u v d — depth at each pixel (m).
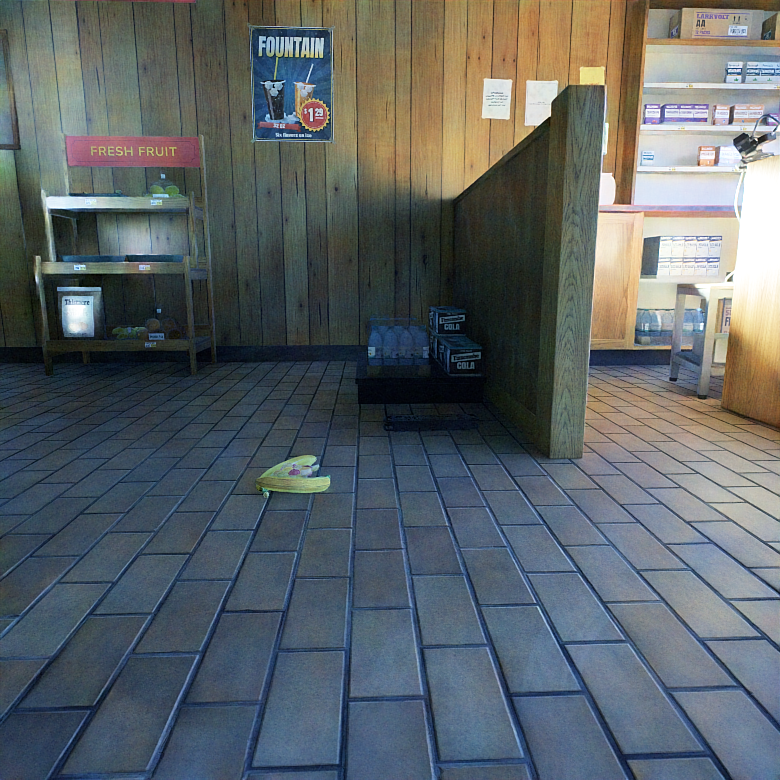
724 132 3.391
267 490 1.424
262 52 3.284
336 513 1.304
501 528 1.227
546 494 1.418
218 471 1.585
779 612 0.920
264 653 0.821
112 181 3.381
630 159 3.367
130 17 3.223
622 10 3.324
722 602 0.949
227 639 0.852
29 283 3.470
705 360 2.471
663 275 3.355
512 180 2.099
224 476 1.545
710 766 0.632
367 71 3.328
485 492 1.431
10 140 3.304
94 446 1.818
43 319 3.050
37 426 2.060
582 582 1.011
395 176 3.443
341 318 3.589
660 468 1.609
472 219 2.894
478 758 0.642
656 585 1.001
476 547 1.141
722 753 0.649
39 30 3.216
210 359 3.598
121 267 3.041
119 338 3.353
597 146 1.528
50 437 1.919
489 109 3.392
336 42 3.292
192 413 2.254
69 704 0.723
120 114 3.315
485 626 0.884
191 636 0.860
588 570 1.052
